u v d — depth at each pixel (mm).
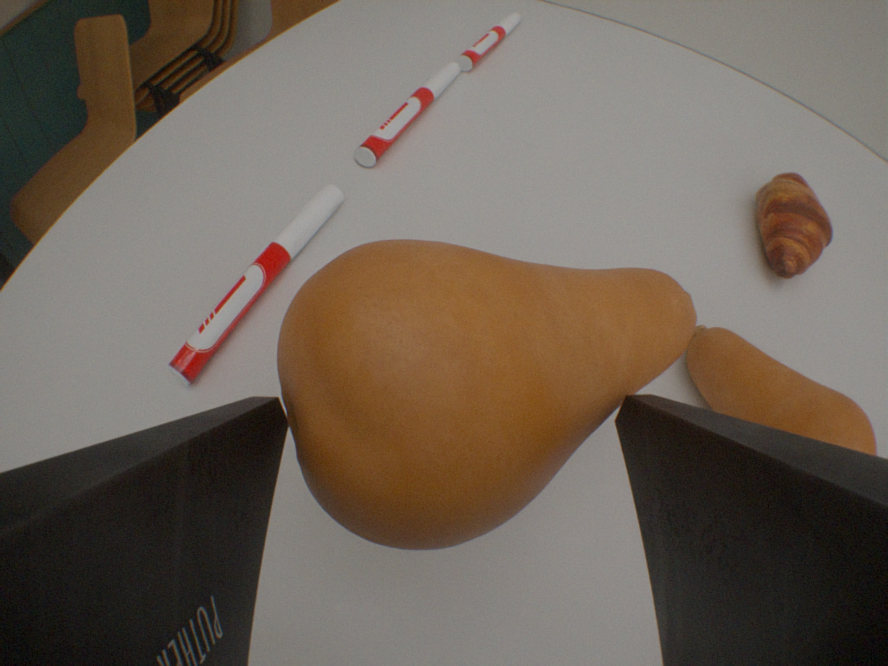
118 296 239
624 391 105
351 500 78
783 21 342
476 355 76
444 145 307
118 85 961
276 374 217
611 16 456
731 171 313
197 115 336
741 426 65
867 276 266
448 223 269
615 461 199
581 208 279
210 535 63
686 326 121
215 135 319
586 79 368
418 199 279
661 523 78
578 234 268
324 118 325
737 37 393
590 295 103
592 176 296
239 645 65
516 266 96
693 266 259
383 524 79
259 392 212
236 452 77
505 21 400
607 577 172
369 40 399
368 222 268
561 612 164
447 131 316
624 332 103
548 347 85
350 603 165
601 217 276
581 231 269
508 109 334
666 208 284
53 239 266
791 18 333
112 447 52
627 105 349
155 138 322
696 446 68
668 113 349
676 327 117
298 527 181
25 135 1073
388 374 73
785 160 332
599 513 186
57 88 1116
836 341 234
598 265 256
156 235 264
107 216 275
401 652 155
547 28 428
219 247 258
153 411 204
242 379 215
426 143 308
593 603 166
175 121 334
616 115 339
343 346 76
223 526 68
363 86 350
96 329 227
